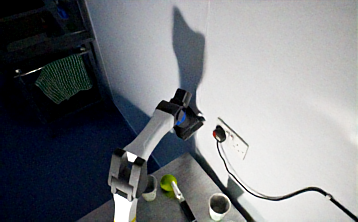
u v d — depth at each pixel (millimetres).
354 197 530
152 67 1178
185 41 827
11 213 1833
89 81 2026
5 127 2382
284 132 622
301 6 445
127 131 2347
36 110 2011
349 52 411
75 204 1878
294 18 467
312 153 575
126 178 655
